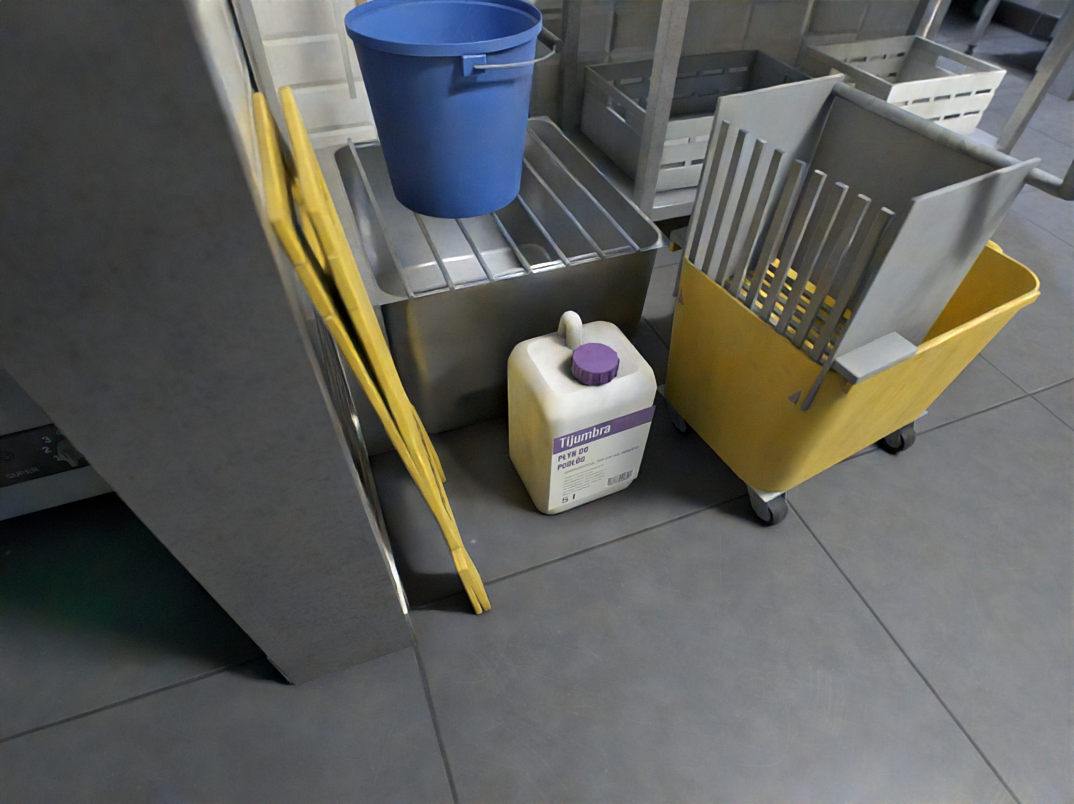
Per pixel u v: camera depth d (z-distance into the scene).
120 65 0.235
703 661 0.756
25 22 0.215
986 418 1.051
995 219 0.584
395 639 0.729
